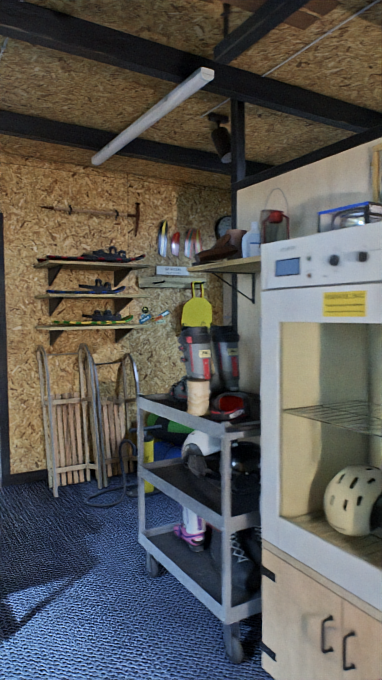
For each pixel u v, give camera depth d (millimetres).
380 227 1280
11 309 3916
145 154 3520
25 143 3626
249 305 2657
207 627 2153
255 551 2204
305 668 1592
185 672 1882
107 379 4339
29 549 2879
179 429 3893
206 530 2580
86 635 2103
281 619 1688
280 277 1623
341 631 1453
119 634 2116
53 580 2540
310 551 1546
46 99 2889
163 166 4149
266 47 2315
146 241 4467
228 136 3035
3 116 3043
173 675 1874
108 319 3906
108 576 2582
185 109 3011
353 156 2020
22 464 4010
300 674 1614
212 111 3037
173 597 2389
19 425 3985
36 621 2211
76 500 3629
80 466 3998
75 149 3747
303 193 2275
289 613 1651
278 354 1649
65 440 3992
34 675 1880
